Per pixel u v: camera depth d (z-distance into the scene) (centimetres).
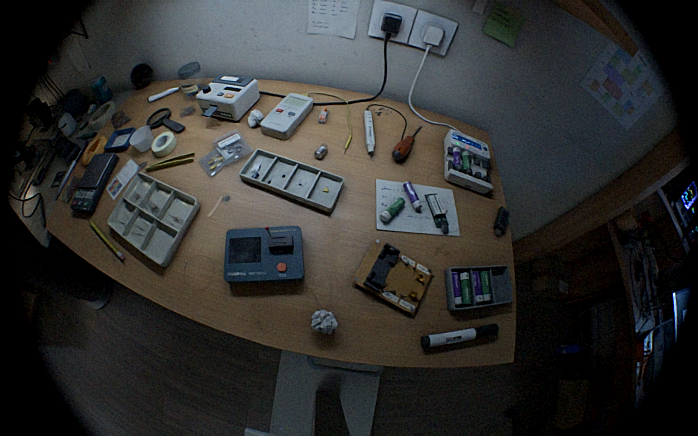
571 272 117.7
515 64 35.2
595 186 56.8
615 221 53.1
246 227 32.4
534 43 29.0
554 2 18.2
